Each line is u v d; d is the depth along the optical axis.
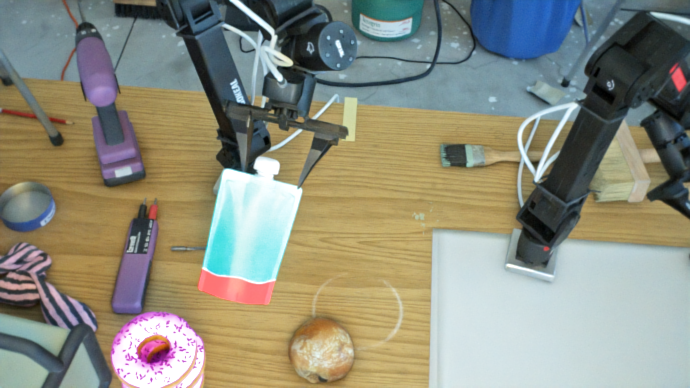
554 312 1.333
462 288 1.359
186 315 1.317
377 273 1.377
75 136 1.567
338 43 1.026
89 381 1.173
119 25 2.966
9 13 2.999
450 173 1.524
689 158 1.358
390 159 1.544
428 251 1.408
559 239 1.307
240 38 2.921
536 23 2.720
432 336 1.300
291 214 1.100
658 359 1.281
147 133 1.576
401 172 1.523
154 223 1.404
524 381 1.252
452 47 2.922
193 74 2.805
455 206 1.473
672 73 1.135
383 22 2.834
